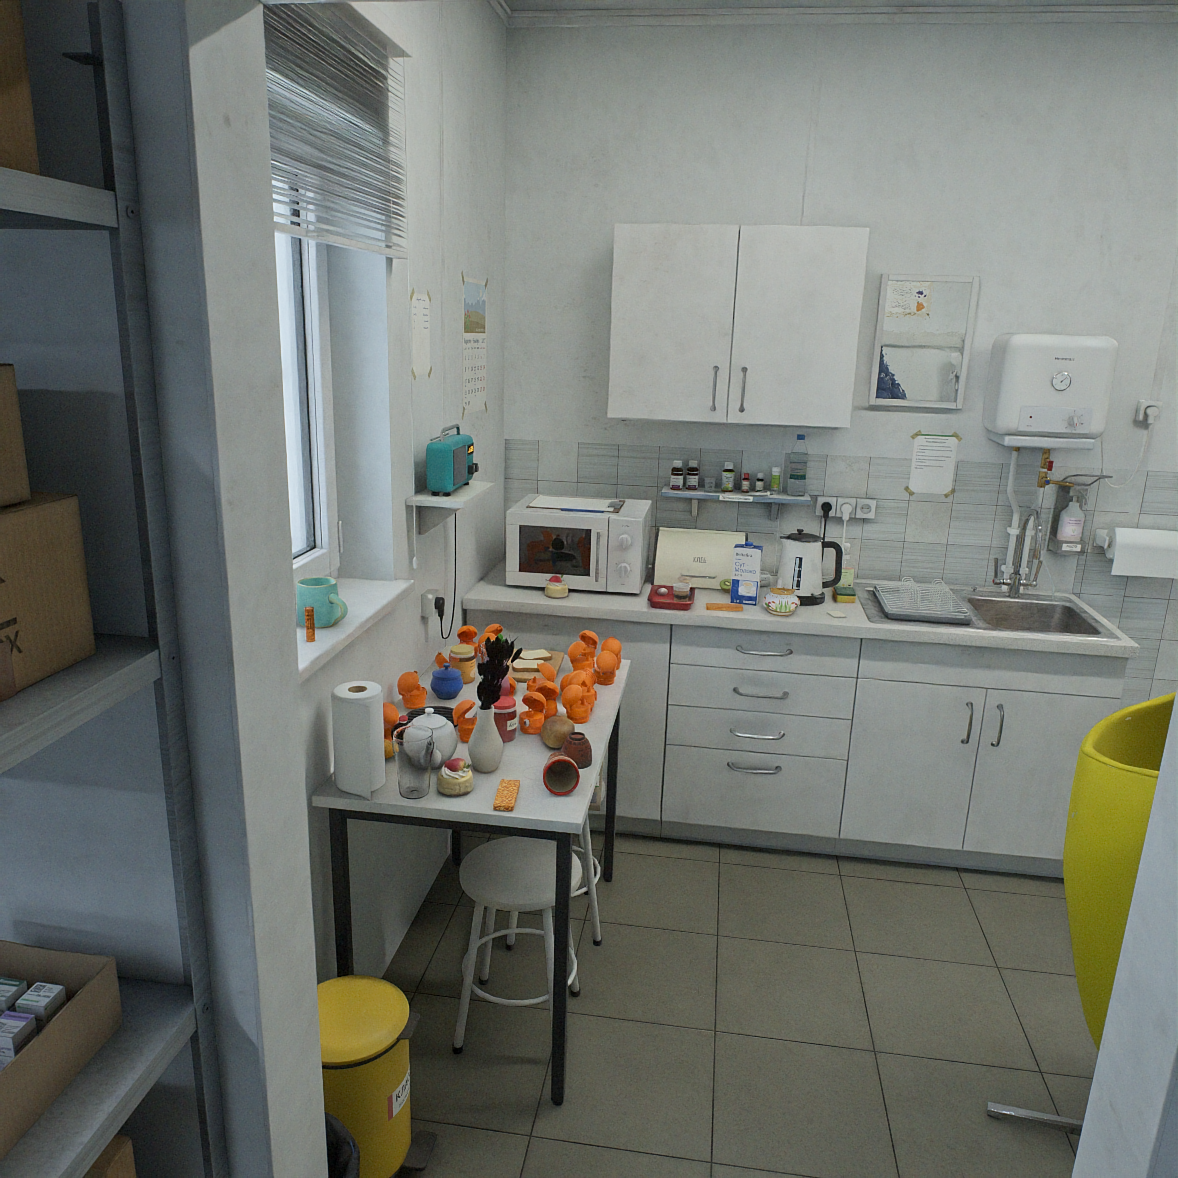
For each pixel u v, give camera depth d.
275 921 1.115
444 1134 2.074
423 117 2.424
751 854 3.227
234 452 0.948
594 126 3.214
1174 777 0.980
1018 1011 2.510
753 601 3.101
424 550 2.682
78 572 0.891
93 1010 0.980
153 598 0.966
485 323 3.170
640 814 3.237
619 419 3.211
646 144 3.205
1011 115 3.026
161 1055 1.000
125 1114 0.941
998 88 3.011
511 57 3.195
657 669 3.089
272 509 1.037
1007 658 2.913
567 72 3.182
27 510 0.821
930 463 3.342
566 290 3.370
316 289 2.171
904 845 3.196
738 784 3.155
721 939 2.771
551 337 3.421
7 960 1.030
